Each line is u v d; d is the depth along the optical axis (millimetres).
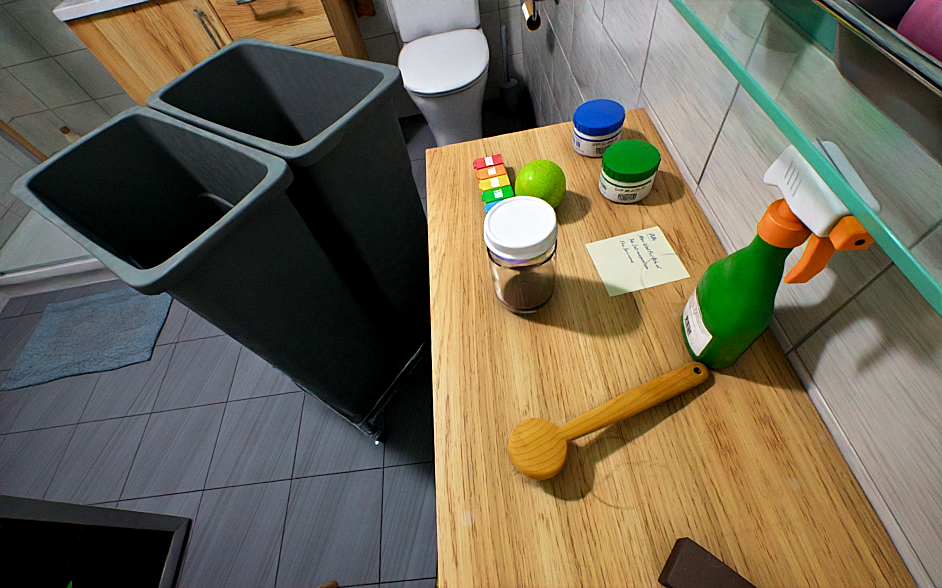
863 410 327
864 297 310
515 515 369
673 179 562
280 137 1038
